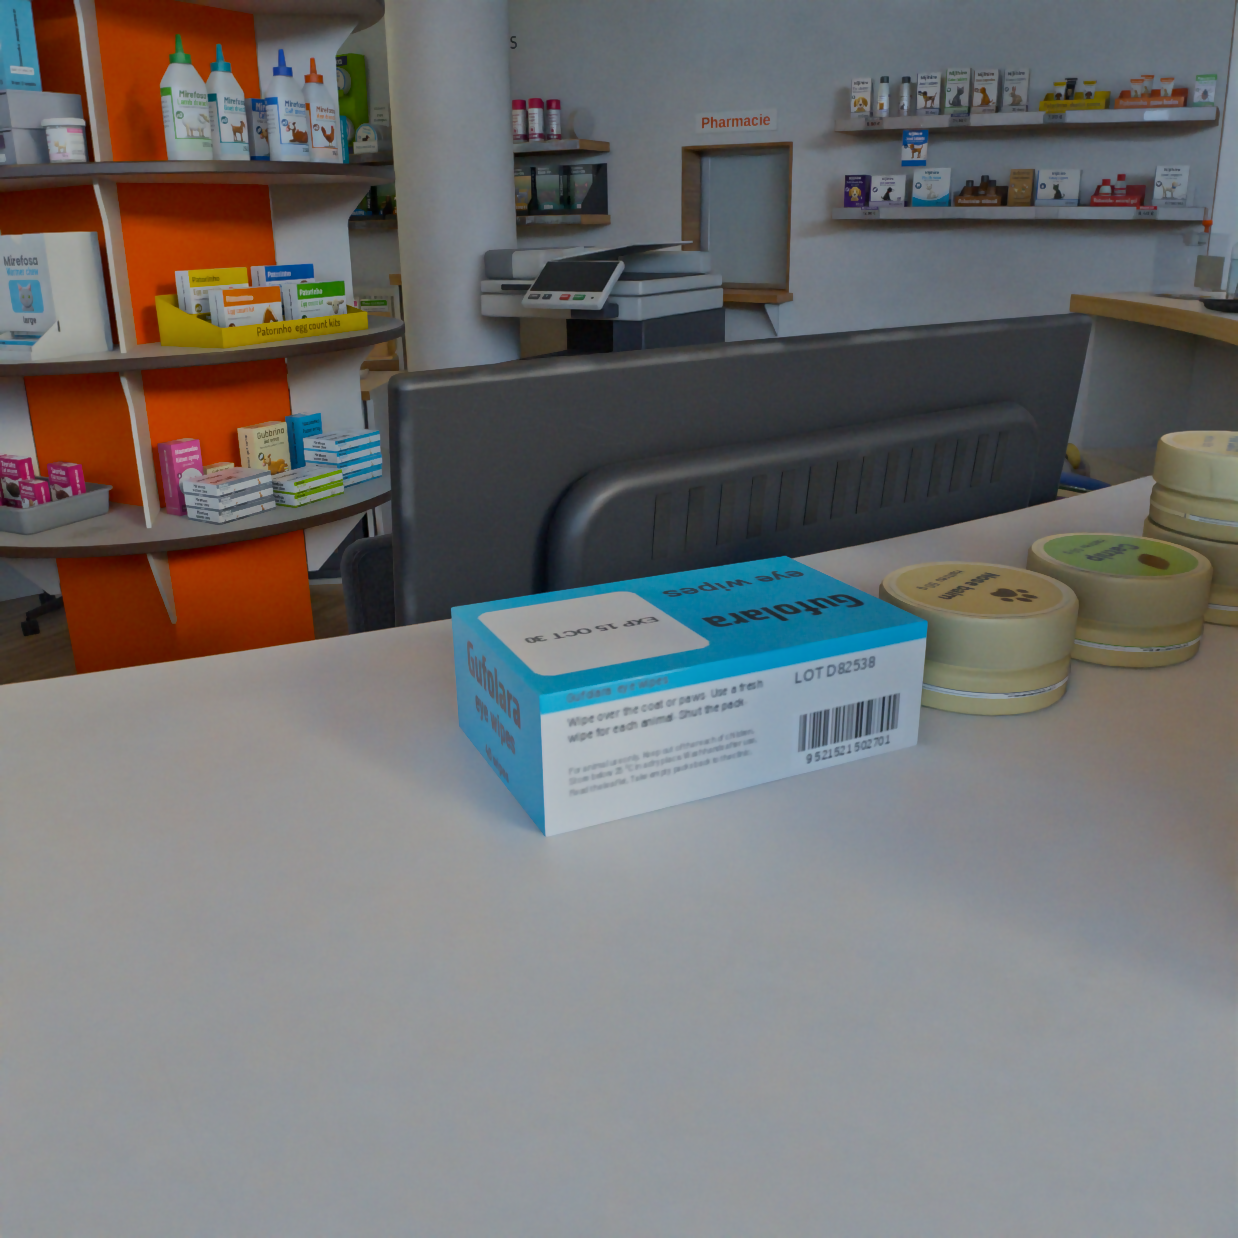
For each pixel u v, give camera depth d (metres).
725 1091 0.199
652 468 0.553
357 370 2.291
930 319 3.976
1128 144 3.493
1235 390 2.446
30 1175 0.180
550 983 0.229
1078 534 0.428
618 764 0.287
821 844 0.279
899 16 3.716
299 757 0.329
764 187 4.297
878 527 0.672
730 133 4.131
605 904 0.256
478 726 0.326
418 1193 0.178
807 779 0.312
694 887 0.262
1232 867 0.264
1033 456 0.748
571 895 0.259
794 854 0.275
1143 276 3.589
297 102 1.891
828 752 0.316
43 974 0.232
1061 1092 0.196
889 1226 0.170
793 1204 0.175
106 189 1.738
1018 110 3.510
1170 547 0.410
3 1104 0.195
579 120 4.289
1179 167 3.322
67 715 0.359
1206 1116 0.189
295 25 2.055
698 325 3.627
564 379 0.525
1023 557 0.515
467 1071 0.205
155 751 0.334
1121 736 0.334
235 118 1.818
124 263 1.863
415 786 0.311
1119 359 2.545
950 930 0.244
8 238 1.754
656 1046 0.210
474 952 0.239
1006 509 0.751
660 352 0.559
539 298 3.233
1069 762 0.319
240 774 0.319
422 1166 0.183
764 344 0.598
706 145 4.191
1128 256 3.594
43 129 1.665
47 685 0.384
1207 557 0.419
